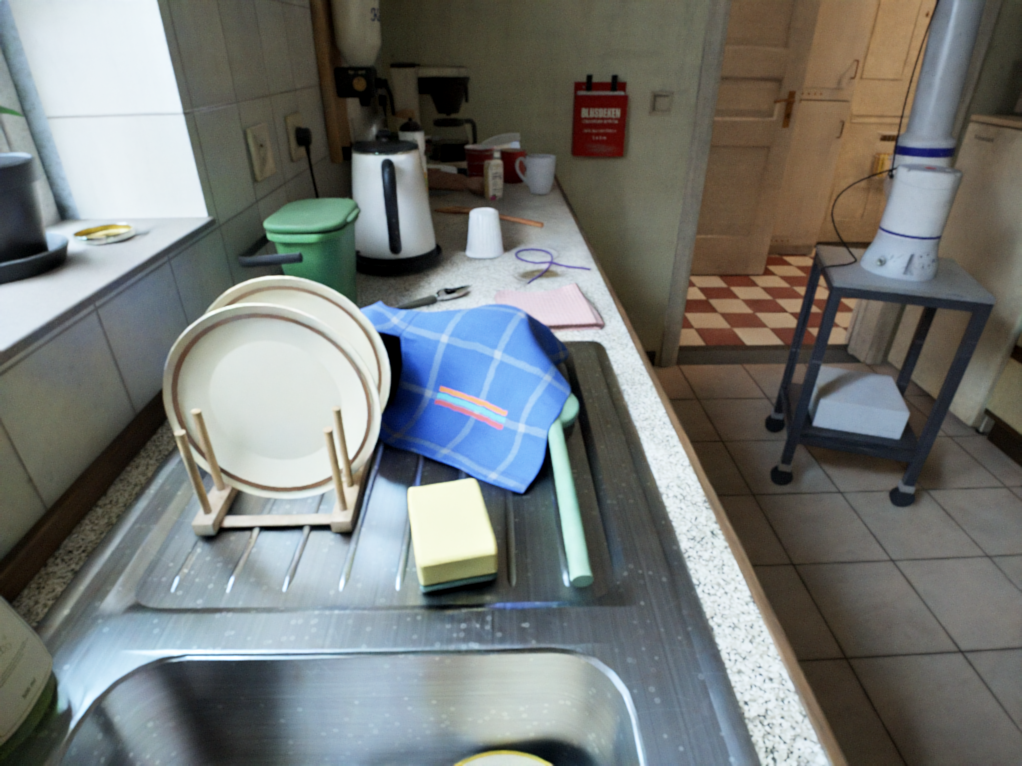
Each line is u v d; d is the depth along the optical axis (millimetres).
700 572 466
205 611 429
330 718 429
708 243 3616
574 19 1971
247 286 530
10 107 679
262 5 961
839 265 1675
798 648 1402
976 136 2074
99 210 766
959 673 1335
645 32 1997
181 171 746
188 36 723
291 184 1106
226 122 832
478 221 1134
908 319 2465
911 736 1211
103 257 622
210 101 784
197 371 499
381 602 445
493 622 423
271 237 785
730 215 3534
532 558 485
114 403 580
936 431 1682
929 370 2345
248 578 464
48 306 502
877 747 1193
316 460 541
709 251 3642
